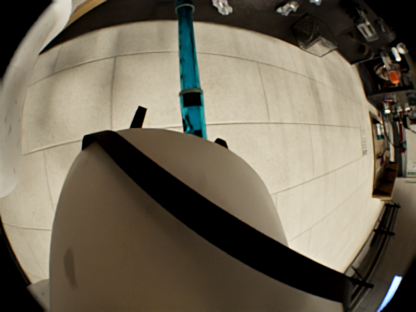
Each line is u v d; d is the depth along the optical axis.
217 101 0.397
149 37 0.325
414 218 1.442
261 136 0.445
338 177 0.634
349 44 0.433
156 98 0.343
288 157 0.486
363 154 0.812
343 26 0.193
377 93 0.825
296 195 0.505
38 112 0.217
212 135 0.393
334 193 0.622
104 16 0.163
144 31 0.317
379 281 2.005
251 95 0.434
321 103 0.576
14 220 0.153
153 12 0.207
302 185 0.516
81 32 0.171
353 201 0.755
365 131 0.872
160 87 0.346
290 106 0.493
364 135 0.838
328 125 0.592
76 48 0.244
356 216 0.818
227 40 0.408
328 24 0.213
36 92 0.203
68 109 0.261
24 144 0.198
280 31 0.300
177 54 0.356
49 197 0.240
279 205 0.476
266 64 0.460
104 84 0.294
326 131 0.583
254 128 0.437
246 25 0.289
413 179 1.795
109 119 0.305
